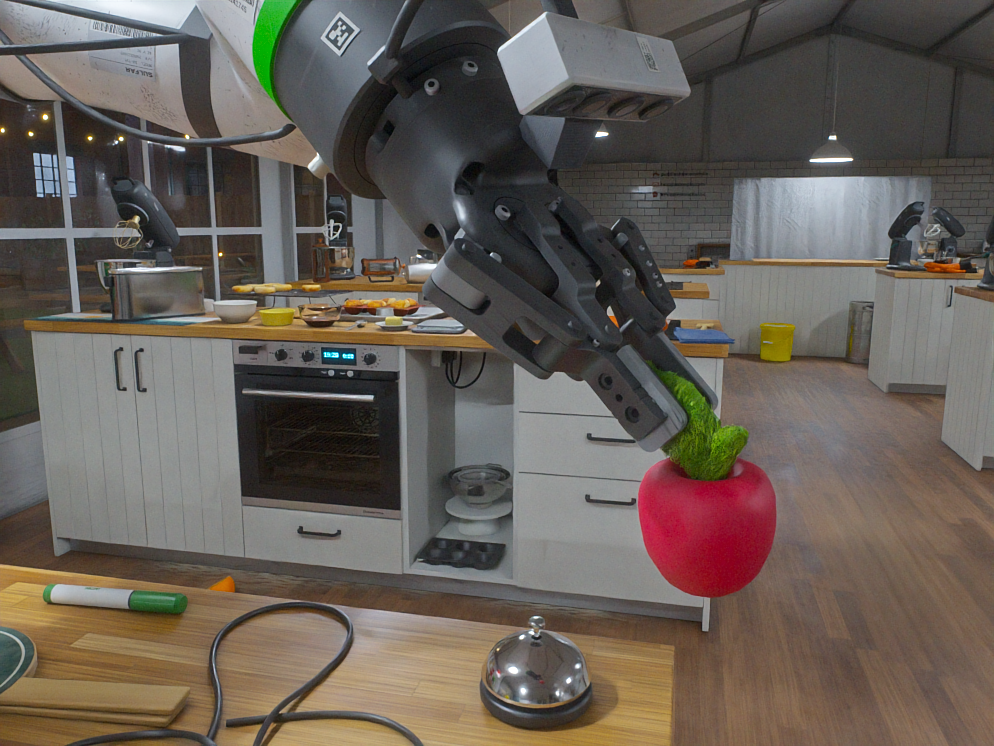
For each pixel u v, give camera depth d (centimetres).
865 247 811.5
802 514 350.1
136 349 279.0
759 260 781.9
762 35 928.5
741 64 1030.5
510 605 265.8
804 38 1008.5
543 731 54.8
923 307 587.1
